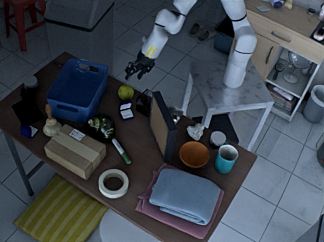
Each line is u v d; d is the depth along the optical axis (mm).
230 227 2047
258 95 1761
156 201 1247
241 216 2099
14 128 1462
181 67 2913
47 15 2145
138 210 1272
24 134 1410
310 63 2489
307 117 2647
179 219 1256
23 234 1889
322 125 2652
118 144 1443
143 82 2759
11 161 2191
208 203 1250
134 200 1307
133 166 1402
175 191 1269
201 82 1779
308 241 1485
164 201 1241
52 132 1450
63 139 1366
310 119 2634
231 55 1662
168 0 3579
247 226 2058
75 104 1572
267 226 2066
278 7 2251
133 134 1503
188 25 3314
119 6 3426
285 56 2660
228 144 1408
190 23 3340
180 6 1306
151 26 3247
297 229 2062
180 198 1253
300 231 2054
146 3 3502
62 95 1600
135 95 1648
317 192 2248
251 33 1538
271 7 2262
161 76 2821
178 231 1242
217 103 1697
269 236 2023
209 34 3163
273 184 2266
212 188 1291
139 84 2741
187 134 1530
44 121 1502
